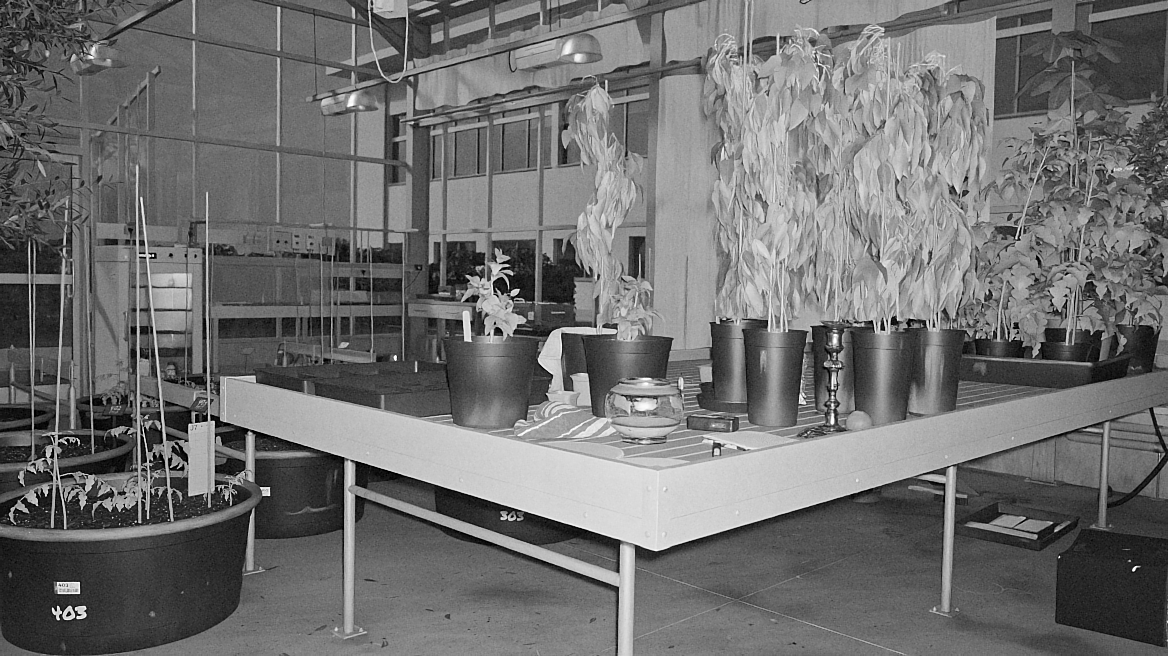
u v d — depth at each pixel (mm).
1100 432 4238
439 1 9051
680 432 2087
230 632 2798
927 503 4654
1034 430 2550
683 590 3264
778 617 3018
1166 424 4836
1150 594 2848
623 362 2228
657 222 7122
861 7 5919
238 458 3414
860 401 2237
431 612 2999
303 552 3620
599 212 2580
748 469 1604
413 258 9790
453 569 3447
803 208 2146
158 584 2650
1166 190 3658
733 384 2450
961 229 2370
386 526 4021
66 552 2547
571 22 7850
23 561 2575
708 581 3368
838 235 2404
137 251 2791
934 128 2544
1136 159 3701
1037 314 3162
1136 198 3104
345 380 2428
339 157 9209
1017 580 3452
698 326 6927
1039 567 3619
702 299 6896
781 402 2187
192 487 3168
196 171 8234
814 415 2404
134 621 2629
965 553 3790
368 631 2828
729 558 3655
